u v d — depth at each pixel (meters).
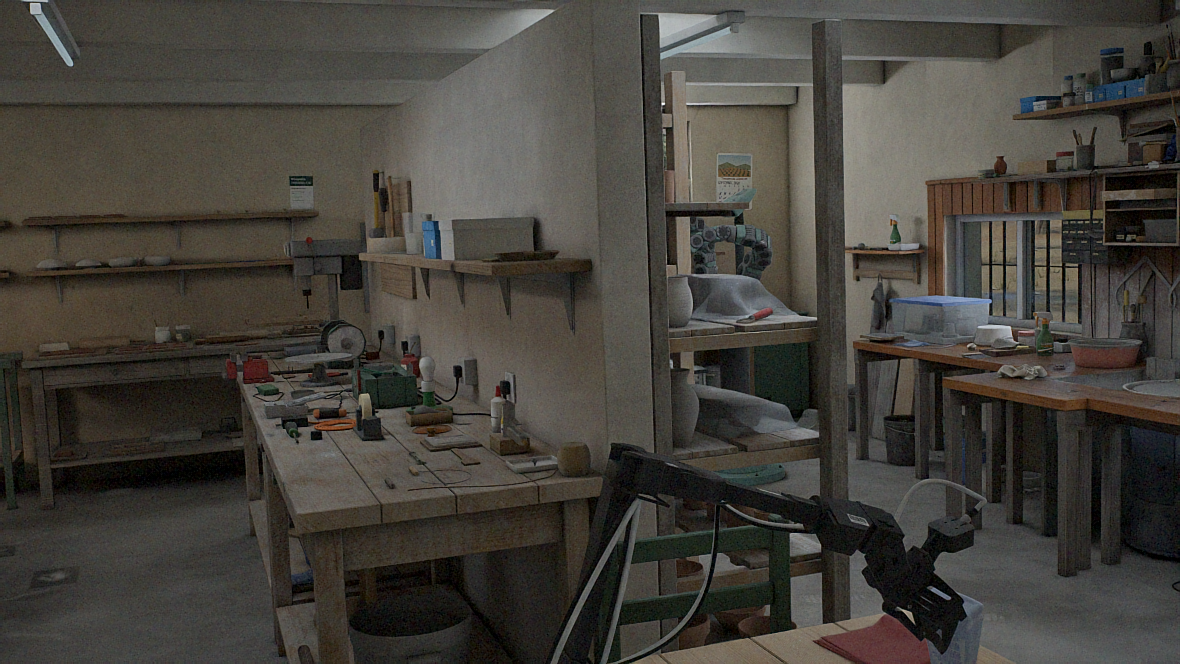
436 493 2.470
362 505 2.387
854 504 1.391
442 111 3.894
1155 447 4.624
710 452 2.742
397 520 2.414
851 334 7.831
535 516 2.581
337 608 2.419
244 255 7.173
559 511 2.600
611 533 1.225
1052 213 6.058
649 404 2.596
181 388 7.105
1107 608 4.106
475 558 3.888
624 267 2.547
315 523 2.353
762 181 8.416
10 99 6.513
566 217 2.723
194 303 7.092
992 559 4.728
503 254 2.580
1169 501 4.599
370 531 2.451
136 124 6.894
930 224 6.904
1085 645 3.770
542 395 3.011
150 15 4.725
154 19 4.731
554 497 2.534
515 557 3.387
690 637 2.797
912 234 7.100
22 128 6.680
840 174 2.729
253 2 4.862
